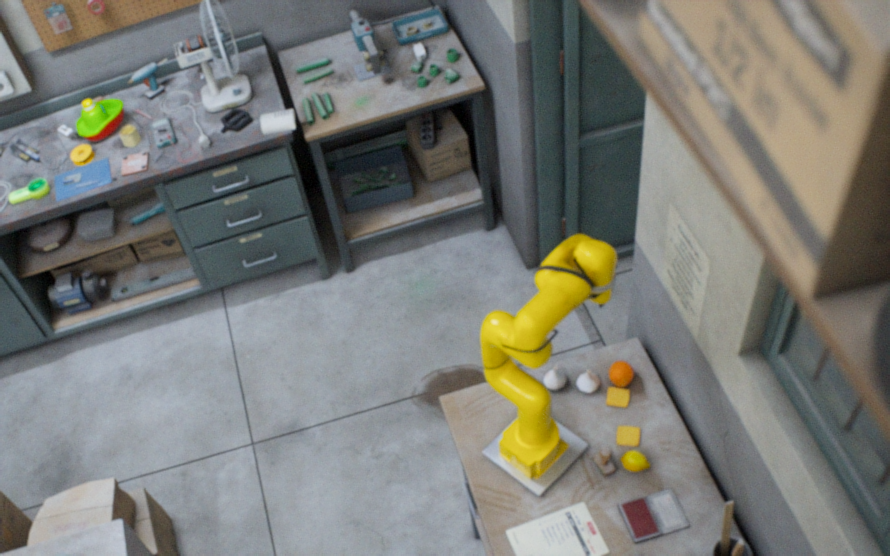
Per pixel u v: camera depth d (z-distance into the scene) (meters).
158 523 3.296
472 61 3.625
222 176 3.454
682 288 2.137
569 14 2.787
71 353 4.111
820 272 0.728
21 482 3.756
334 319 3.904
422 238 4.065
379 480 3.418
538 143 3.249
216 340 3.974
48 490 3.704
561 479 2.334
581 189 3.455
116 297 3.978
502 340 2.039
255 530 3.405
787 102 0.717
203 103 3.505
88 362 4.058
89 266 4.036
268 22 3.658
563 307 1.948
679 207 2.009
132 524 3.160
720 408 2.116
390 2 3.694
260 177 3.495
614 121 3.210
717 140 0.862
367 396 3.645
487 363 2.172
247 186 3.517
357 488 3.418
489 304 3.779
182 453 3.673
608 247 1.991
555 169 3.365
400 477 3.407
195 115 3.513
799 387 1.795
